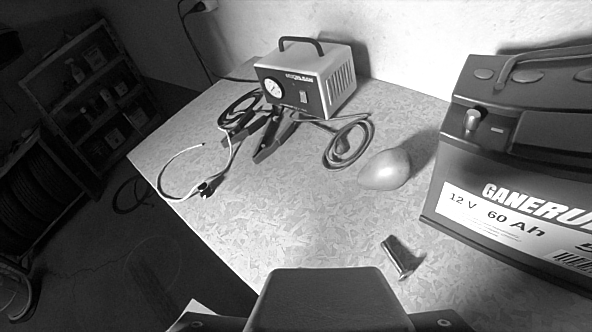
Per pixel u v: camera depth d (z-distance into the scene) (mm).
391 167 358
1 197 1631
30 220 1768
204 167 609
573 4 280
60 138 2251
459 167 244
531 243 225
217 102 784
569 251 207
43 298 1643
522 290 241
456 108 247
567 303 226
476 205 252
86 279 1634
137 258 1613
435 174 282
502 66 241
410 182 403
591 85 190
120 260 1649
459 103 245
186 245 1556
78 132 2162
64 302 1553
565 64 213
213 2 826
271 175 524
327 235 403
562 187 176
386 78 589
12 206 1652
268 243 430
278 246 421
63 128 2231
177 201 562
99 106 2215
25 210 1764
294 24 684
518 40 322
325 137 540
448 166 257
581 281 221
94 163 2474
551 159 167
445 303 266
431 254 316
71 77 2095
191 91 1645
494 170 208
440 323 61
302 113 616
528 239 225
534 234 217
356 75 648
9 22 1582
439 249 314
